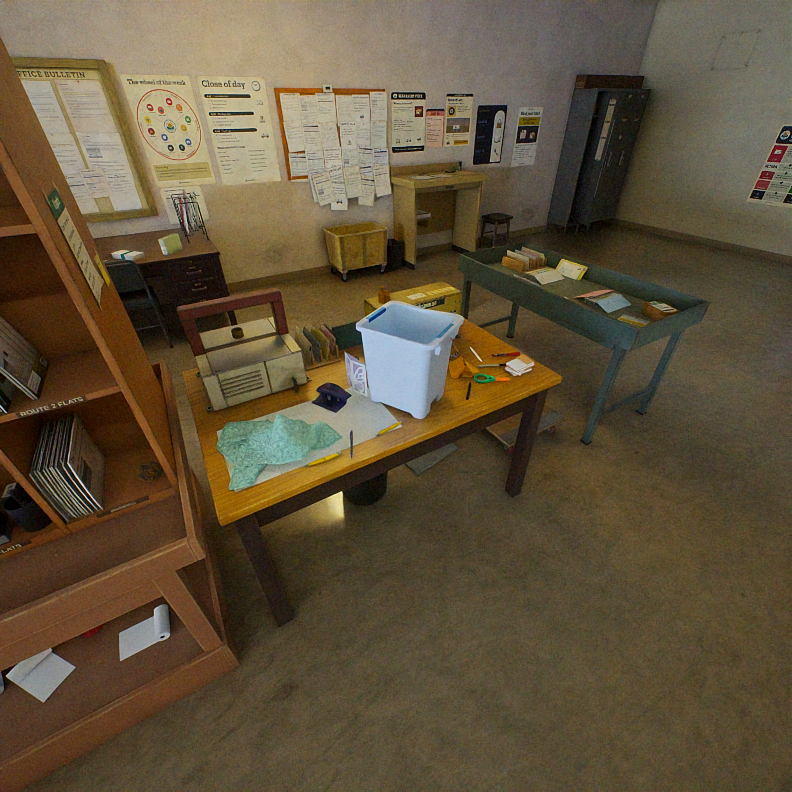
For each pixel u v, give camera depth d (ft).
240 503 3.873
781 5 15.360
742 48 16.649
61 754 4.156
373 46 13.686
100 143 11.431
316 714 4.623
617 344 6.860
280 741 4.429
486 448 8.202
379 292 5.875
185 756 4.334
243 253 14.986
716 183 18.795
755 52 16.356
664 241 20.545
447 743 4.401
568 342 11.852
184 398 9.731
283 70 12.764
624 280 8.604
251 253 15.132
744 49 16.607
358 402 5.186
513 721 4.553
